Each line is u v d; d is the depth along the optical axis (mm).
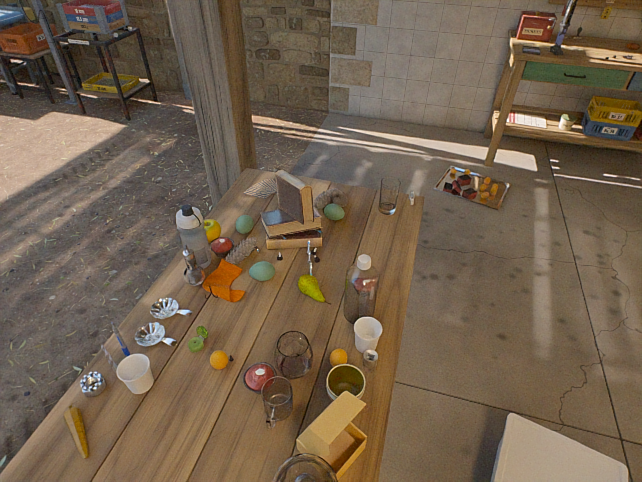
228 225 1459
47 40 3766
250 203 1558
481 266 2459
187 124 3811
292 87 3981
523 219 2805
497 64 3368
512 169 3287
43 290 2276
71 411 916
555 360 1983
